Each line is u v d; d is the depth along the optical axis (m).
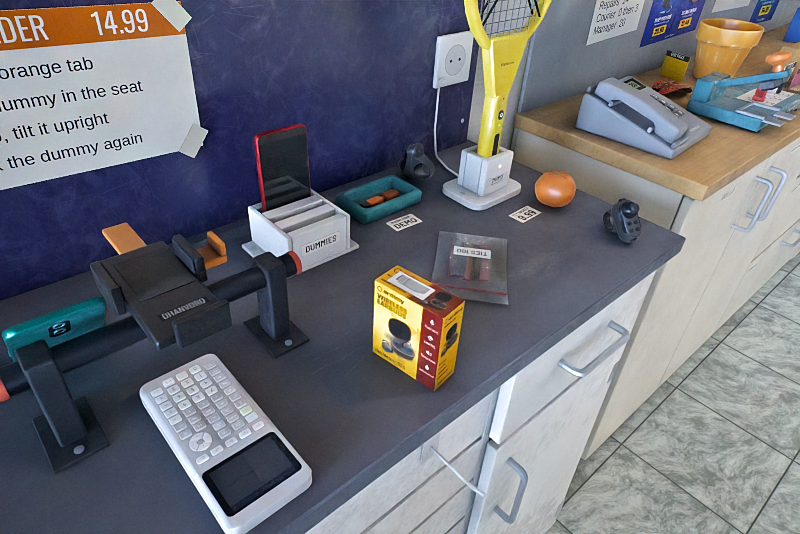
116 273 0.478
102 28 0.575
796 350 1.942
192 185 0.728
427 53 0.898
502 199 0.887
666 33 1.439
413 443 0.524
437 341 0.521
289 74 0.746
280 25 0.705
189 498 0.455
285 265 0.566
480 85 1.055
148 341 0.597
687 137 1.022
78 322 0.469
